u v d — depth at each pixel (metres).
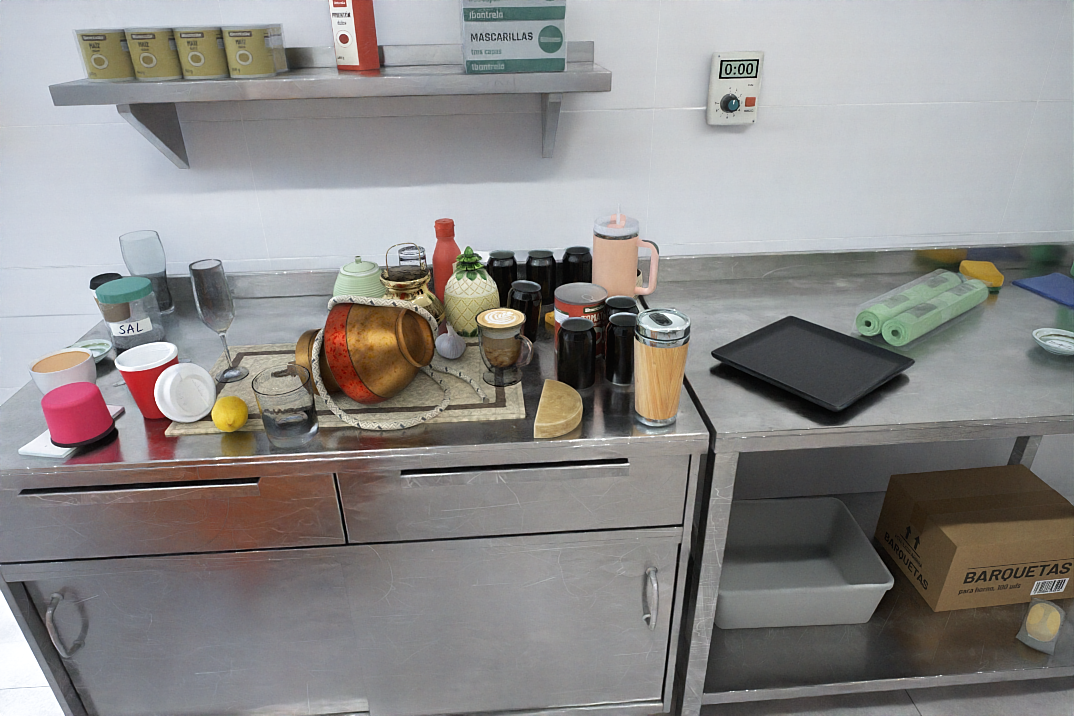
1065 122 1.594
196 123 1.468
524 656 1.326
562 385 1.150
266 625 1.272
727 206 1.632
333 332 1.057
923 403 1.136
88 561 1.139
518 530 1.170
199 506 1.103
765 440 1.082
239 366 1.281
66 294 1.620
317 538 1.149
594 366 1.180
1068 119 1.591
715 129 1.548
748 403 1.145
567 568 1.228
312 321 1.467
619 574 1.244
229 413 1.054
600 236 1.277
